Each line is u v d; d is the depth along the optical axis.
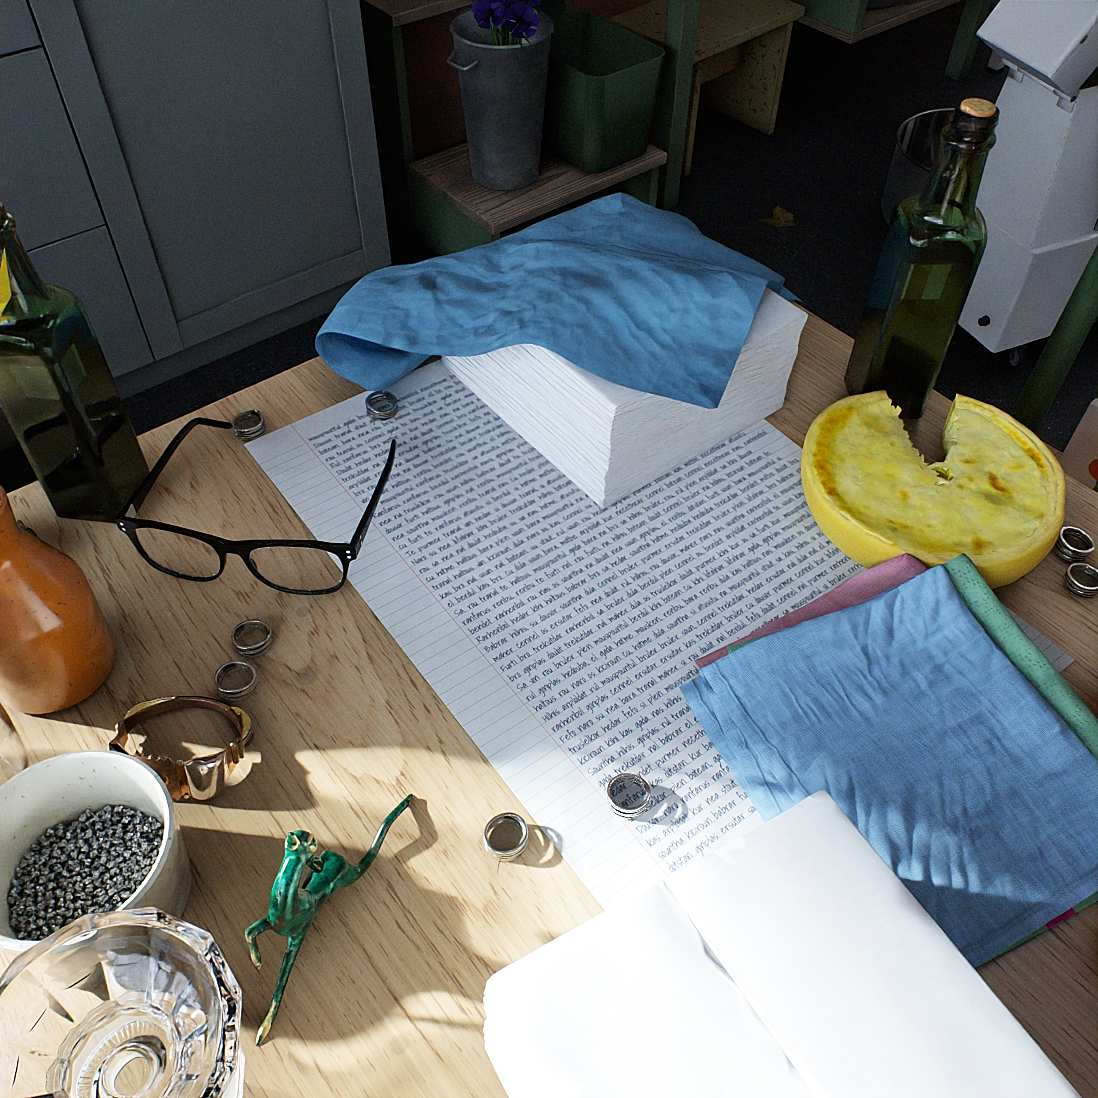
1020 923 0.461
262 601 0.589
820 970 0.378
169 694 0.547
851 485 0.611
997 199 1.722
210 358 1.893
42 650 0.500
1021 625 0.578
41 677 0.513
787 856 0.407
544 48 1.795
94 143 1.501
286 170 1.732
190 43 1.509
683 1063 0.354
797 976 0.376
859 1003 0.370
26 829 0.464
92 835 0.480
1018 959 0.457
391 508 0.636
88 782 0.470
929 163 2.278
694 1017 0.365
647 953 0.379
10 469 1.710
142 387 1.839
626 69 1.878
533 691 0.548
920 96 2.619
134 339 1.735
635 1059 0.354
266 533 0.623
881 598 0.554
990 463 0.628
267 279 1.839
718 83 2.511
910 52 2.791
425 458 0.666
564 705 0.542
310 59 1.640
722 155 2.415
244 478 0.654
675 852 0.488
